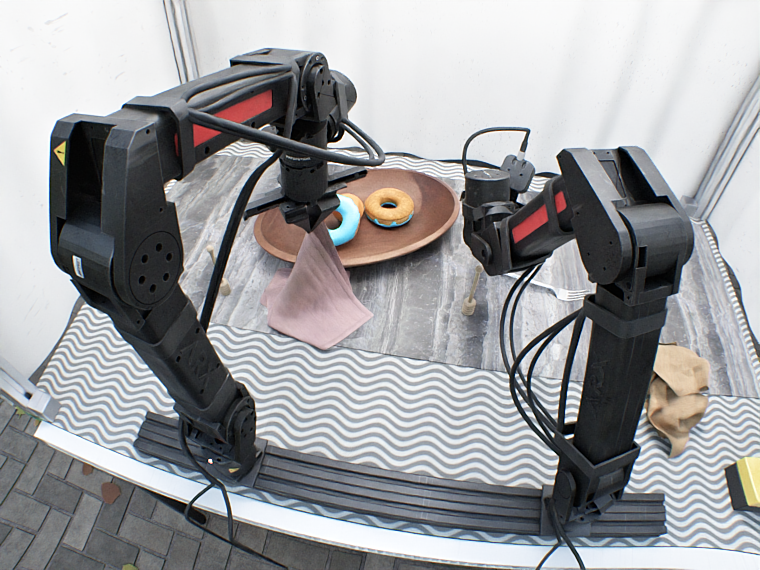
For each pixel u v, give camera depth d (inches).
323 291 28.53
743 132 29.52
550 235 16.81
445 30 31.79
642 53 29.75
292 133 18.18
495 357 27.27
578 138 37.01
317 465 21.80
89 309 28.99
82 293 10.88
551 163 39.85
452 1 29.90
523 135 37.62
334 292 29.00
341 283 28.82
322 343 27.42
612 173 13.97
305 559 48.34
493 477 22.38
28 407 22.05
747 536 18.92
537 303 30.10
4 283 21.63
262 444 21.98
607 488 15.92
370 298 30.17
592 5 27.88
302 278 26.81
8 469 51.37
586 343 27.93
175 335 12.77
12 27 19.38
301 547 49.35
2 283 21.48
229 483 21.79
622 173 14.35
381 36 33.03
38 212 24.05
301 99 15.74
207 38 35.50
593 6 27.94
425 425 24.42
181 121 9.90
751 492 18.86
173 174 10.87
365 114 39.23
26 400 22.10
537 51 31.73
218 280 16.61
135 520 49.37
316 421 24.45
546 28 30.09
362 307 29.58
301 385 25.91
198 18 33.92
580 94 34.01
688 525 19.57
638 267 12.27
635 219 11.94
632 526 18.92
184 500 21.90
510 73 33.88
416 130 39.62
